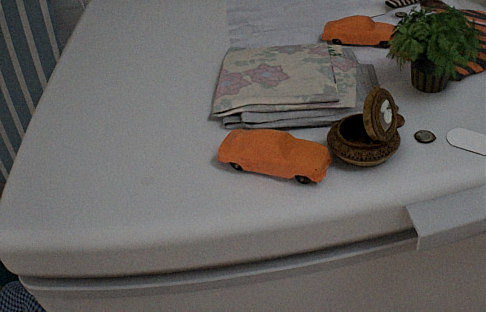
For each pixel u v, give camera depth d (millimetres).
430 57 448
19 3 774
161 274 361
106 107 467
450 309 498
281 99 451
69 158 391
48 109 459
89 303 348
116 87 503
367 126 373
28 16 790
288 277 383
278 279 381
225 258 349
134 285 347
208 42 601
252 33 623
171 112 463
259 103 447
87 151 402
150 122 447
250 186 372
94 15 683
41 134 420
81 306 348
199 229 334
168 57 565
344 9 691
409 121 450
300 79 496
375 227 375
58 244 307
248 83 479
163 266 338
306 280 394
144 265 333
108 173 378
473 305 511
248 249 350
